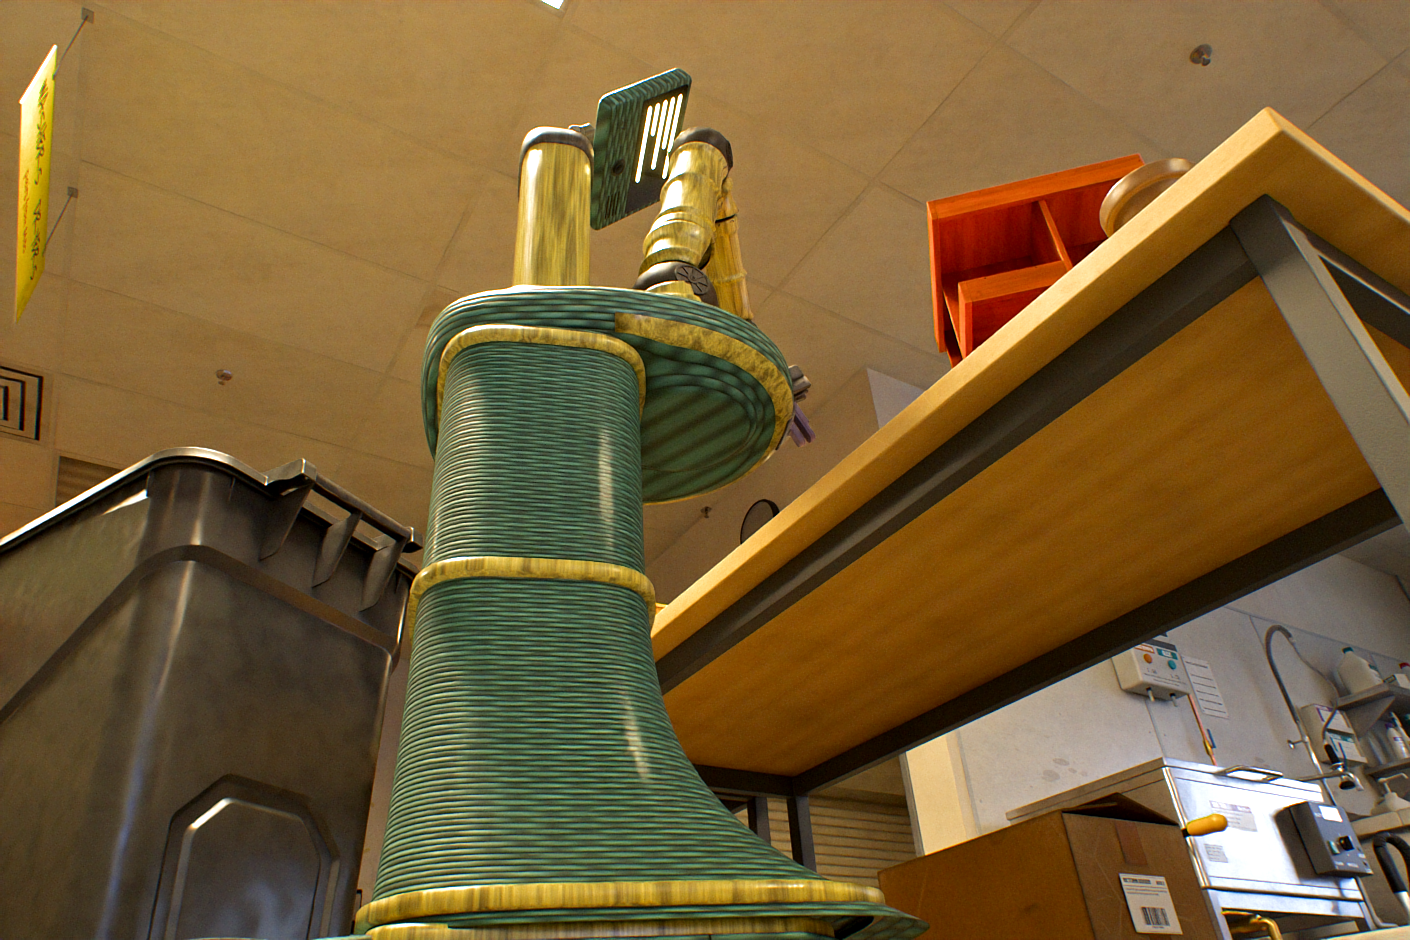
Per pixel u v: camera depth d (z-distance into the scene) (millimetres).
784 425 1128
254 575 1689
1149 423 1173
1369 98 3179
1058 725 3559
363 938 593
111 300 3620
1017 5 2843
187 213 3304
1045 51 2971
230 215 3318
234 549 1663
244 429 4311
